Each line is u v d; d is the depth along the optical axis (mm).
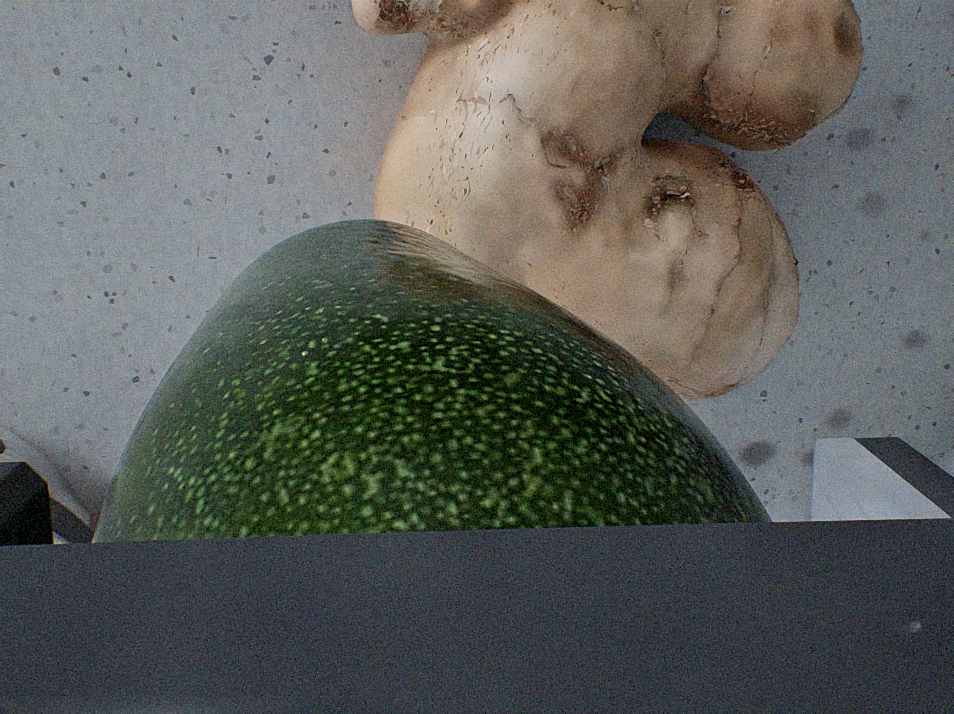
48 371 284
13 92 269
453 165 267
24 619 66
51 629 65
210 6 277
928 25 332
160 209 283
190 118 281
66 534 227
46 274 279
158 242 285
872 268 344
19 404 284
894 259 345
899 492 119
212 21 278
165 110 279
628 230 277
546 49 260
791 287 298
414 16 261
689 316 286
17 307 279
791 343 342
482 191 268
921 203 344
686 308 285
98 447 291
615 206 276
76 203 278
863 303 346
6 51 267
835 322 344
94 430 290
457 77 265
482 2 259
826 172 333
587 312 282
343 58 288
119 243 282
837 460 132
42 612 67
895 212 342
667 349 290
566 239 275
